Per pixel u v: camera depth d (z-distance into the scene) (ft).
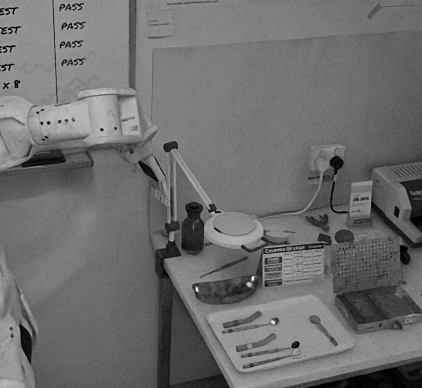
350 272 7.398
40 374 8.749
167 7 7.245
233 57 7.714
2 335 4.817
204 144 8.066
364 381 9.525
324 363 6.694
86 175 7.780
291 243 8.301
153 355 9.203
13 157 5.944
